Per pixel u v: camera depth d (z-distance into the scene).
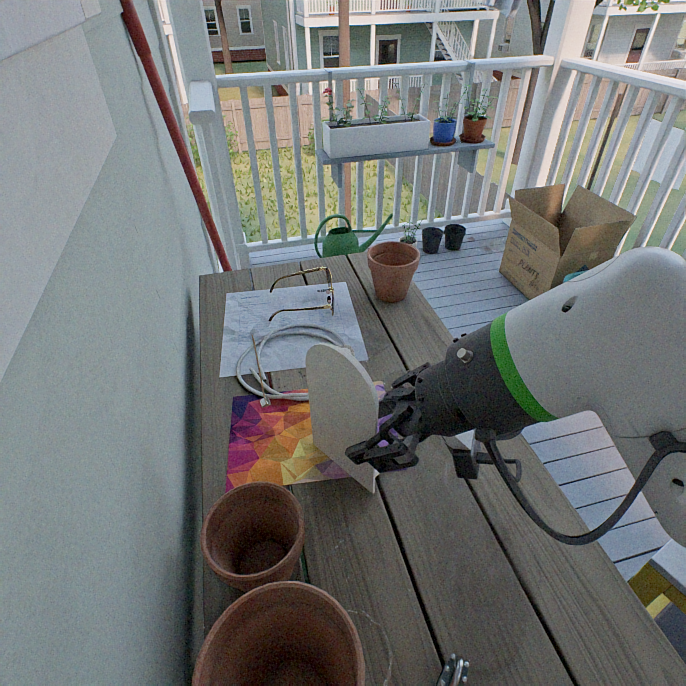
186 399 0.728
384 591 0.476
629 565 1.265
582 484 1.464
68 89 0.371
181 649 0.458
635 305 0.303
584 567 0.492
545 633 0.444
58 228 0.300
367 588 0.479
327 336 0.807
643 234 2.016
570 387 0.339
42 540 0.241
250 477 0.584
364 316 0.853
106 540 0.325
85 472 0.304
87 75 0.435
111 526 0.338
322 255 2.526
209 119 1.535
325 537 0.522
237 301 0.896
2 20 0.226
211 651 0.347
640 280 0.306
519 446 0.617
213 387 0.713
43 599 0.230
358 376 0.455
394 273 0.824
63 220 0.311
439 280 2.430
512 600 0.467
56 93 0.342
